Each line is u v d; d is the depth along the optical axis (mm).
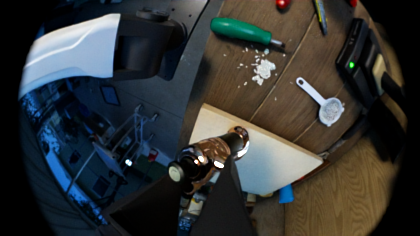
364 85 95
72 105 1895
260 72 207
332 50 129
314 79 181
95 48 57
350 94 158
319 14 92
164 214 73
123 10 718
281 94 224
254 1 127
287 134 283
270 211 533
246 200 492
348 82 146
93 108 2079
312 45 143
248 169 308
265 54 185
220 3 671
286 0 98
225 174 60
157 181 84
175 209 84
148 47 94
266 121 275
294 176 296
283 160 257
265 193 409
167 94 1359
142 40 85
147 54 100
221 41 188
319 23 109
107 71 83
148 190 73
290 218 377
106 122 2253
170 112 1530
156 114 1567
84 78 1507
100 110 2015
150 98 1455
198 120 234
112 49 71
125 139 2306
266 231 450
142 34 79
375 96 85
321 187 321
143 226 53
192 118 319
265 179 330
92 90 1667
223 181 54
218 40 188
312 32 127
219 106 278
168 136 1872
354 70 100
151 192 74
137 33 75
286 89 214
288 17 128
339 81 157
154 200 73
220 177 59
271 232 415
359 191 128
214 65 221
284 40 158
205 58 215
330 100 192
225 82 238
